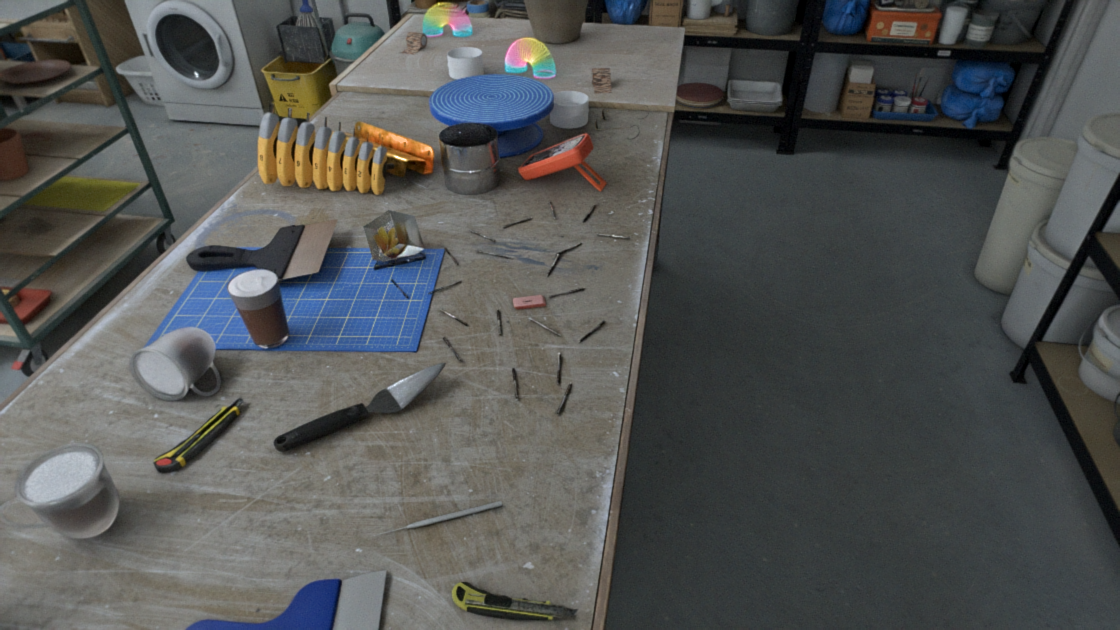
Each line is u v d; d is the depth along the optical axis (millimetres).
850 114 3559
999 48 3253
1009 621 1755
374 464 986
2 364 2496
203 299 1273
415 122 1859
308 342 1181
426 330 1208
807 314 2687
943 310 2701
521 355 1158
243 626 794
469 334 1199
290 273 1295
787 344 2556
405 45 2269
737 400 2342
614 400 1078
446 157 1525
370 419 1051
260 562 870
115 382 1114
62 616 818
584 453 999
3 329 2405
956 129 3485
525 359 1150
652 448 2187
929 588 1824
